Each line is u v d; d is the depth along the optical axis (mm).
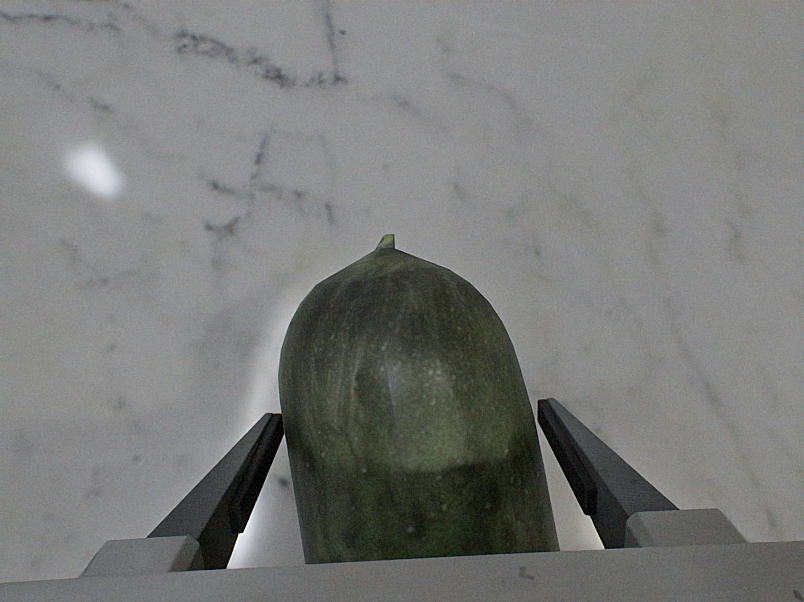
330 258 207
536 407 199
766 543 54
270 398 192
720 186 228
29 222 202
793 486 199
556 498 191
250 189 212
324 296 103
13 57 219
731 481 197
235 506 88
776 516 195
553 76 236
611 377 204
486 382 96
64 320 194
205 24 229
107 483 181
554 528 108
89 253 201
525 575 52
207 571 54
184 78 222
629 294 213
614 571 52
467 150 224
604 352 206
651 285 215
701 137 234
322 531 98
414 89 229
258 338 197
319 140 220
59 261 199
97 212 205
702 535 68
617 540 80
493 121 228
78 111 215
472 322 98
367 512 92
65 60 220
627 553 54
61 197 205
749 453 201
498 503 94
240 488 92
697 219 224
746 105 240
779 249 223
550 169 224
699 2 252
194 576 54
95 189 207
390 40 234
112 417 187
